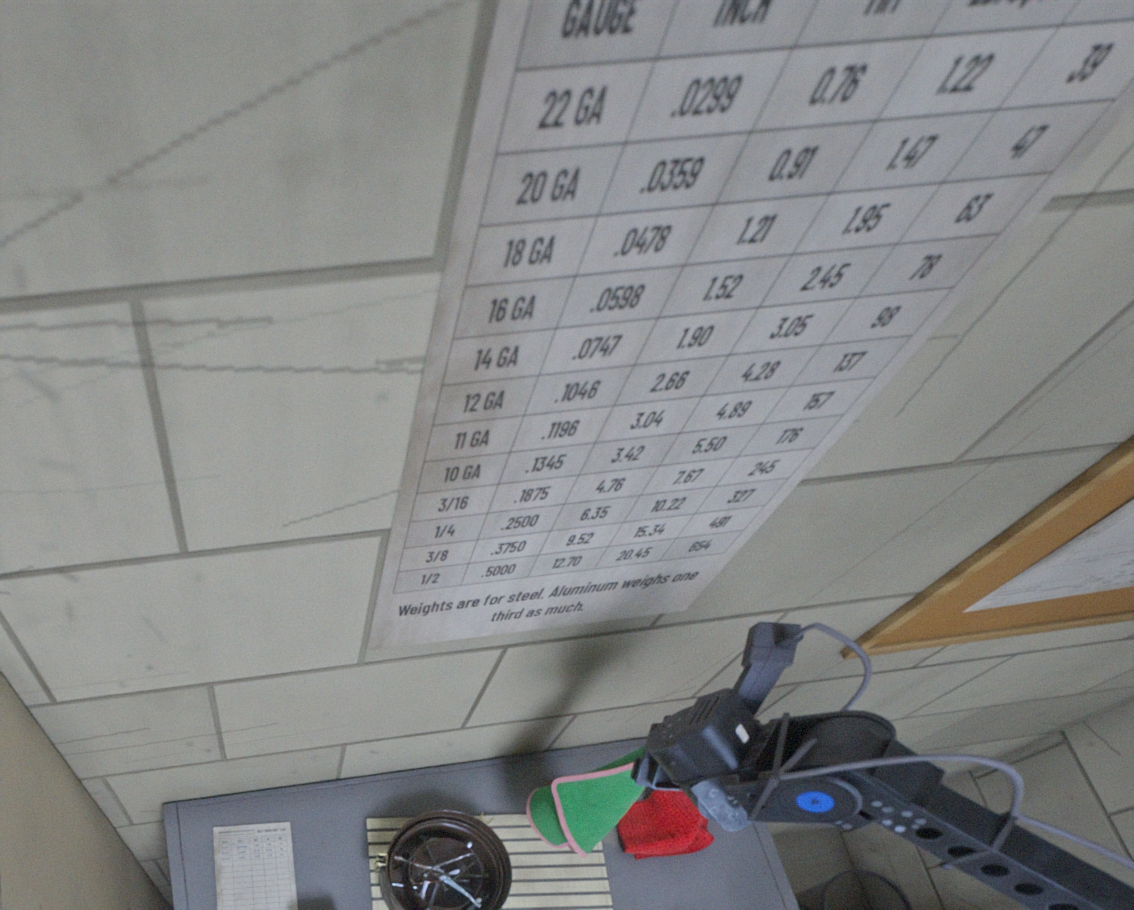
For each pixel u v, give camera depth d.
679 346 0.458
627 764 0.742
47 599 0.603
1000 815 0.456
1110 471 0.632
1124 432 0.605
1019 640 0.986
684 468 0.564
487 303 0.412
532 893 1.032
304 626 0.696
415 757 1.062
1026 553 0.753
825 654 0.934
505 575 0.663
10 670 0.694
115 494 0.507
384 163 0.341
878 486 0.624
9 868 0.628
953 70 0.337
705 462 0.561
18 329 0.389
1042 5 0.319
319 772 1.062
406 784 1.089
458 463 0.524
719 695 0.516
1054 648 1.032
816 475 0.598
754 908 1.032
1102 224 0.424
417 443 0.501
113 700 0.776
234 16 0.286
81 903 0.864
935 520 0.685
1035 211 0.408
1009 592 0.829
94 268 0.366
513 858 1.049
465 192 0.356
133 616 0.642
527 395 0.476
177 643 0.692
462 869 1.040
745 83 0.330
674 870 1.049
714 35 0.312
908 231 0.408
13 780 0.675
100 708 0.788
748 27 0.311
